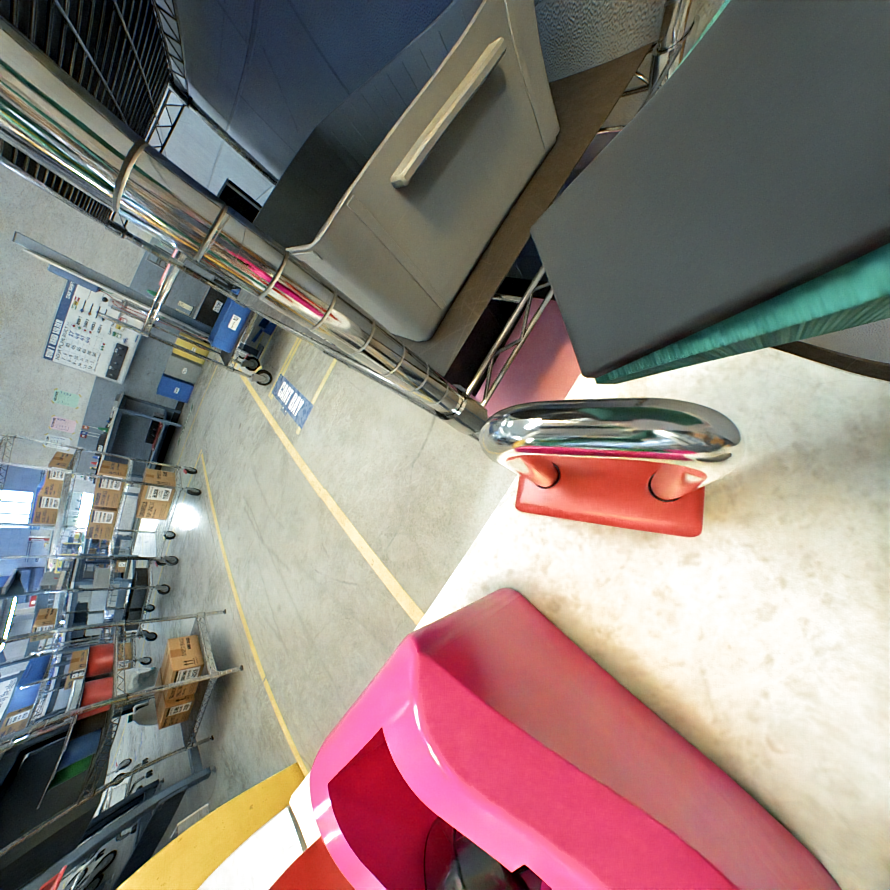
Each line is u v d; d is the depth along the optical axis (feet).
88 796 3.237
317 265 0.615
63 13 0.895
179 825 2.148
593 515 0.178
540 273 0.692
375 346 0.479
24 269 7.464
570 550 0.311
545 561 0.323
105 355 10.119
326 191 1.377
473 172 0.634
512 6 0.460
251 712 4.032
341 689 3.032
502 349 0.745
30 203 7.037
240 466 6.243
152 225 0.229
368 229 0.554
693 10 0.559
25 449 9.266
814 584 0.185
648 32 0.676
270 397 6.089
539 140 0.701
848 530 0.179
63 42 0.941
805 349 1.304
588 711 0.187
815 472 0.202
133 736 9.390
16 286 7.502
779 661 0.185
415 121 0.486
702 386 0.271
